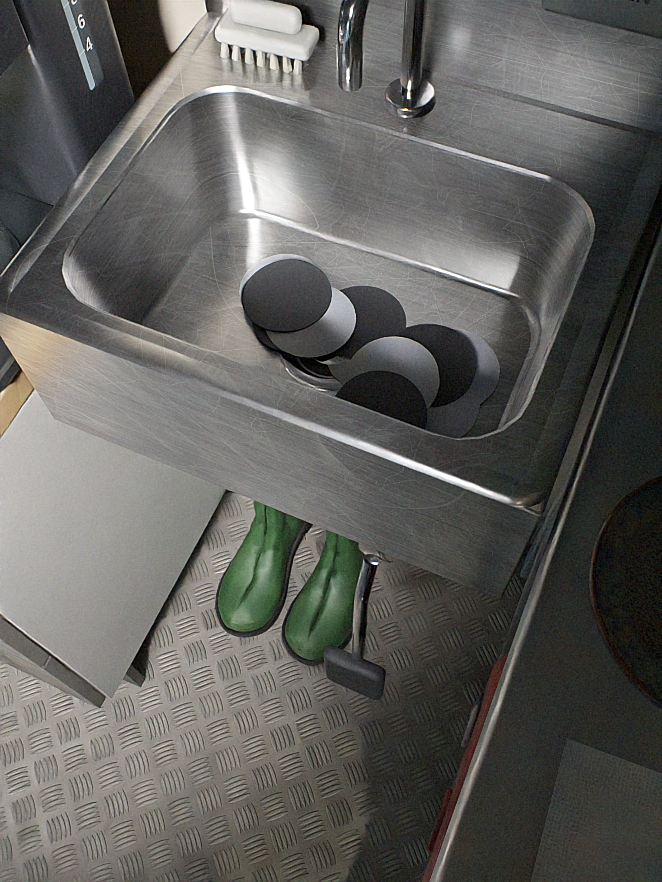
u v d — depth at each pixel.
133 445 0.725
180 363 0.574
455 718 1.312
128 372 0.598
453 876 0.429
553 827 0.438
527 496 0.522
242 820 1.251
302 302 0.748
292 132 0.716
